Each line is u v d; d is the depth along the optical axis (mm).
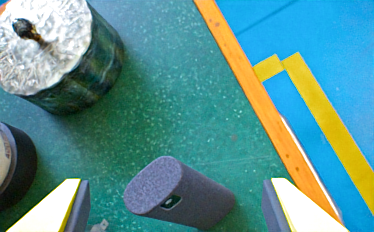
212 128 404
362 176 1099
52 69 393
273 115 392
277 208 105
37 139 454
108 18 466
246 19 1292
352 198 1093
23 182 431
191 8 441
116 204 412
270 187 114
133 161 418
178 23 441
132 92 437
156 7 453
